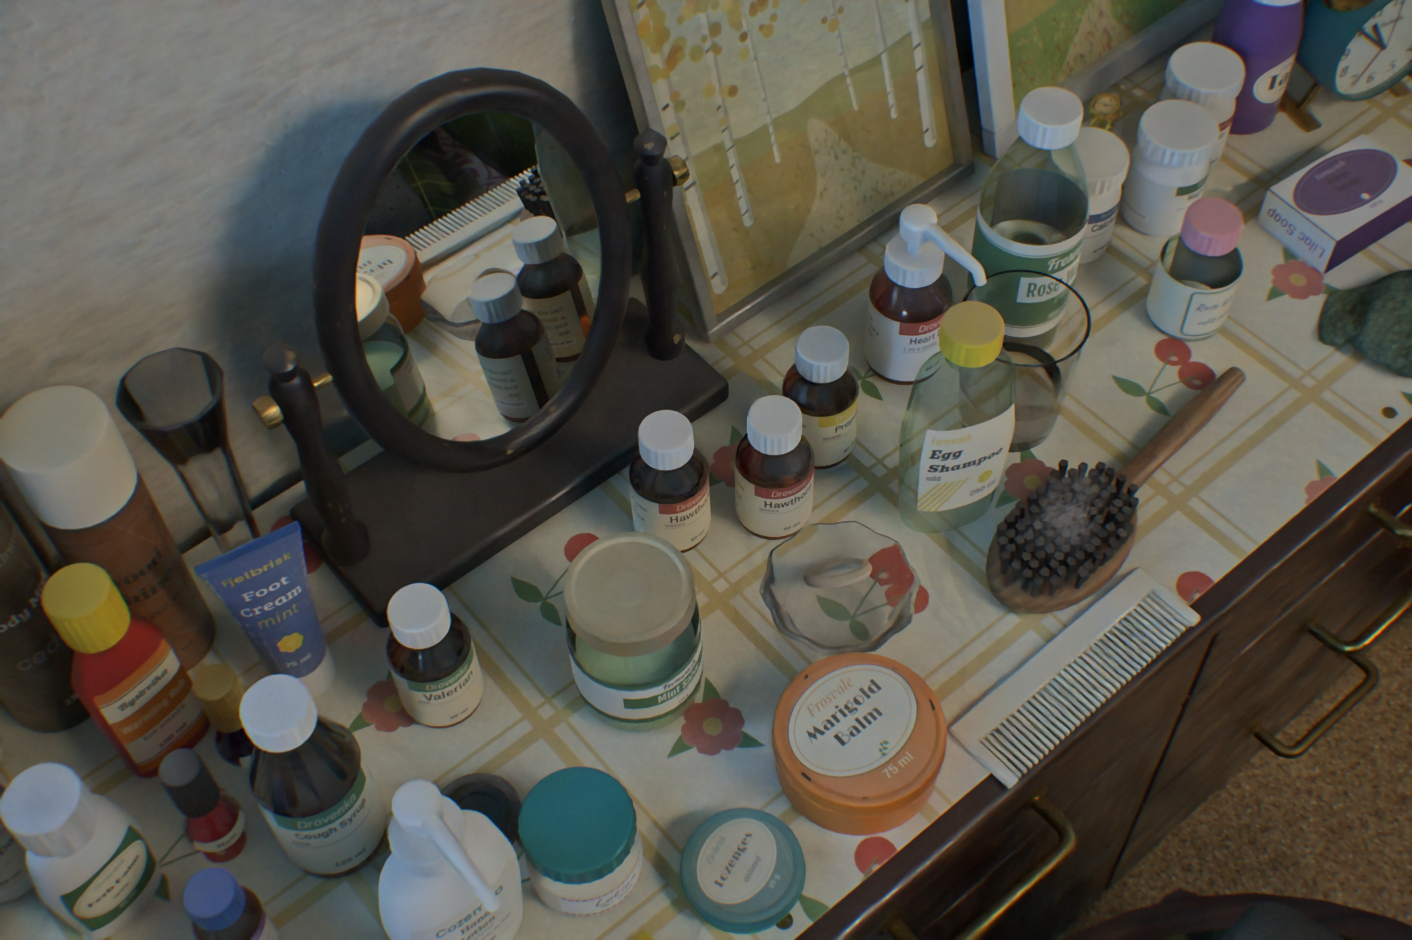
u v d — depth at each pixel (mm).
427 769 849
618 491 952
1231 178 1094
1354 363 997
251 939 762
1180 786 1207
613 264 888
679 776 844
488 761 851
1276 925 830
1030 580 890
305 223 870
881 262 1056
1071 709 857
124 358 846
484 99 770
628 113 988
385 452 951
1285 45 1058
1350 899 1373
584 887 774
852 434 945
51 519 763
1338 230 1022
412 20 832
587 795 778
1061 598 886
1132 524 892
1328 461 953
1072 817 1021
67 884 746
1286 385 988
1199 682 1020
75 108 735
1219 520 930
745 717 863
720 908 783
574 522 940
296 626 832
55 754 859
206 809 792
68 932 801
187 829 832
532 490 932
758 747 852
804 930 795
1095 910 1373
